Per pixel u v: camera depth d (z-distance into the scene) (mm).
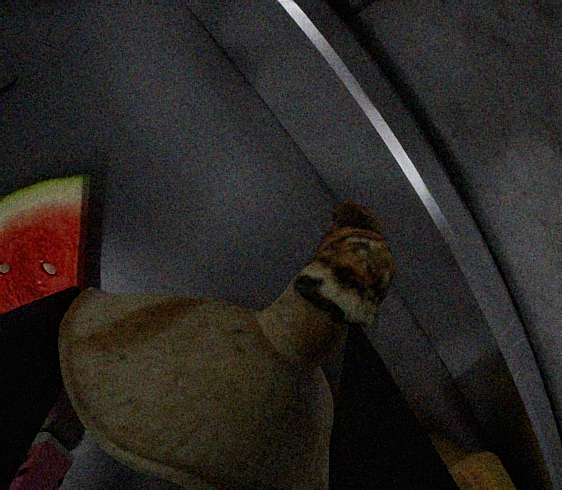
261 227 239
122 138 211
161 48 204
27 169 202
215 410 61
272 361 69
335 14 126
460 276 166
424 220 161
